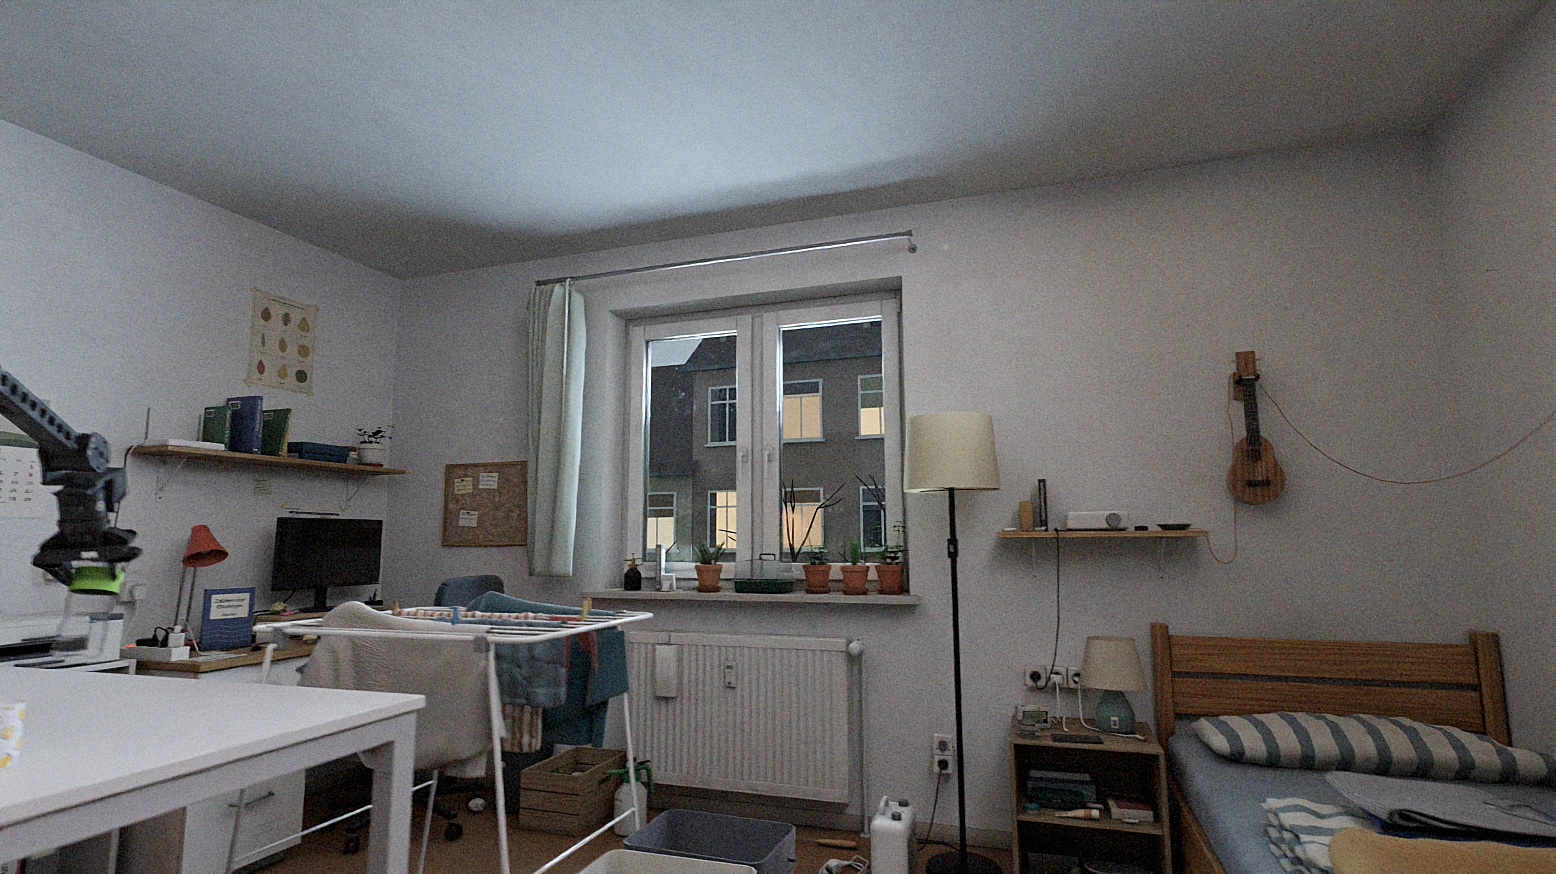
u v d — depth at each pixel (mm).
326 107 2361
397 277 3884
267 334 3221
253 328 3164
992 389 2889
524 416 3567
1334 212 2592
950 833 2740
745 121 2457
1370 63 2177
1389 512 2440
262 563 3157
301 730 1208
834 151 2651
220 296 3043
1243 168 2700
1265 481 2472
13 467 2400
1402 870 1092
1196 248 2718
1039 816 2321
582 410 3468
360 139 2550
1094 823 2261
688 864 1633
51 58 2114
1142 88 2291
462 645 1685
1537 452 2054
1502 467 2211
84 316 2602
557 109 2381
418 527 3689
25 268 2455
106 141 2552
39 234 2494
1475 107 2259
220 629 2679
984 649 2786
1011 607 2773
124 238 2729
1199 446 2639
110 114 2391
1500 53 2130
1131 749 2242
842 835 2810
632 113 2406
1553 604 2018
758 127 2493
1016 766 2468
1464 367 2381
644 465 3517
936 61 2154
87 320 2610
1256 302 2635
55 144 2547
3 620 2171
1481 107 2229
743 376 3384
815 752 2812
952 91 2300
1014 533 2610
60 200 2553
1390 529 2434
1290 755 2057
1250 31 2036
